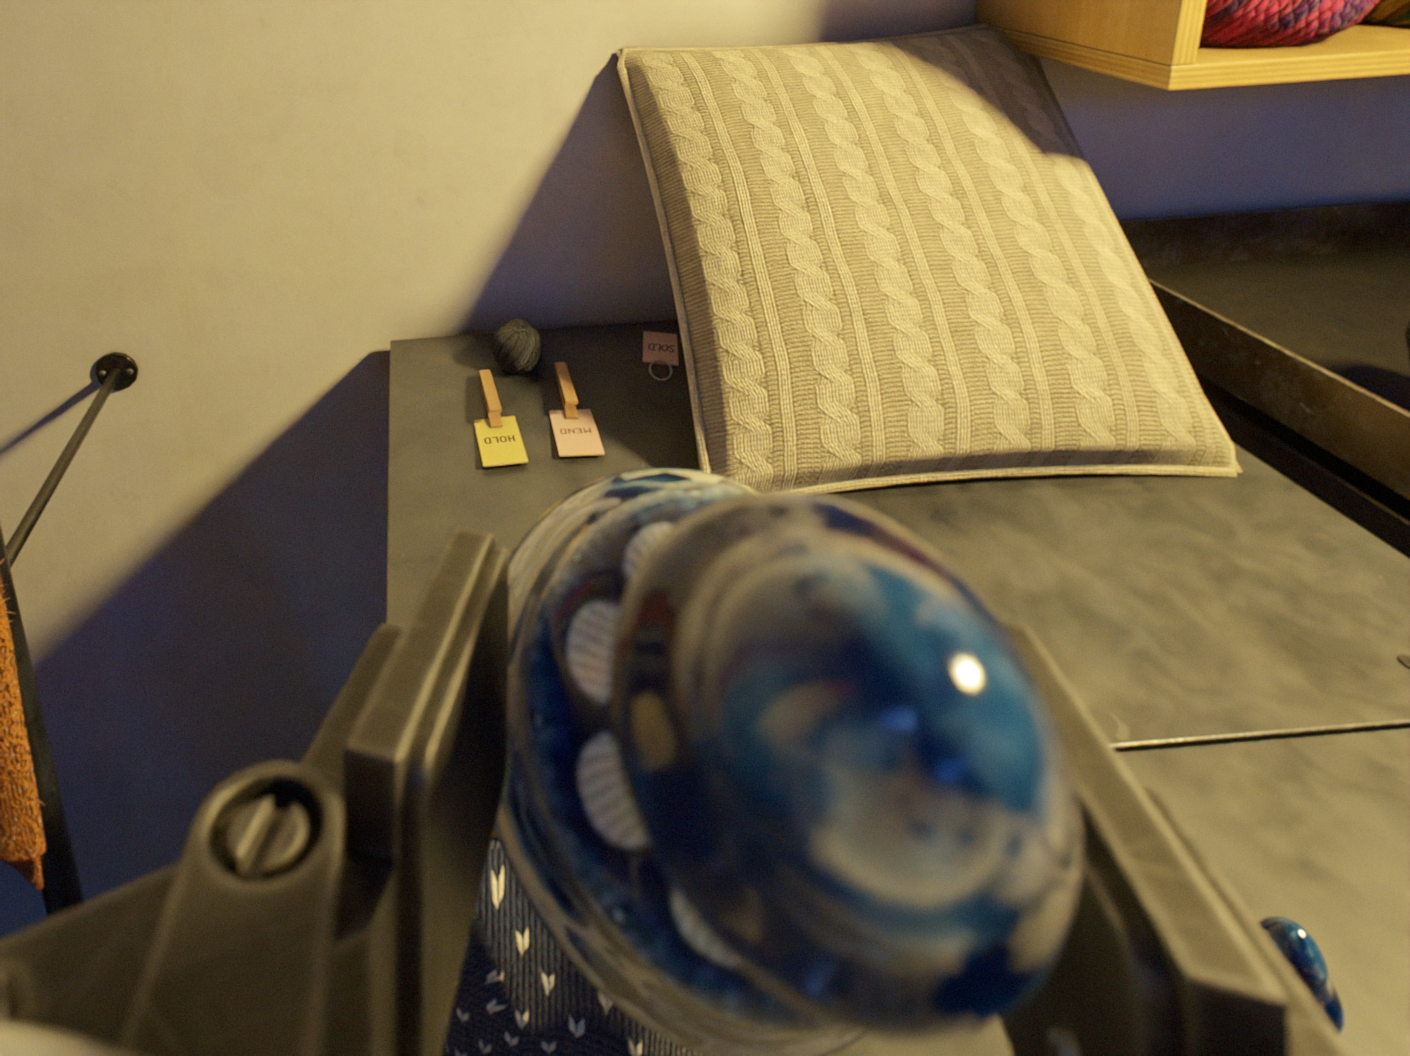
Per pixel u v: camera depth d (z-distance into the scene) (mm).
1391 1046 295
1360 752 389
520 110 763
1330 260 801
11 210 771
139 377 818
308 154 767
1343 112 790
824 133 644
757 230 615
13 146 756
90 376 816
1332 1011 225
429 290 805
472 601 89
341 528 869
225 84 748
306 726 932
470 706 82
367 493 859
